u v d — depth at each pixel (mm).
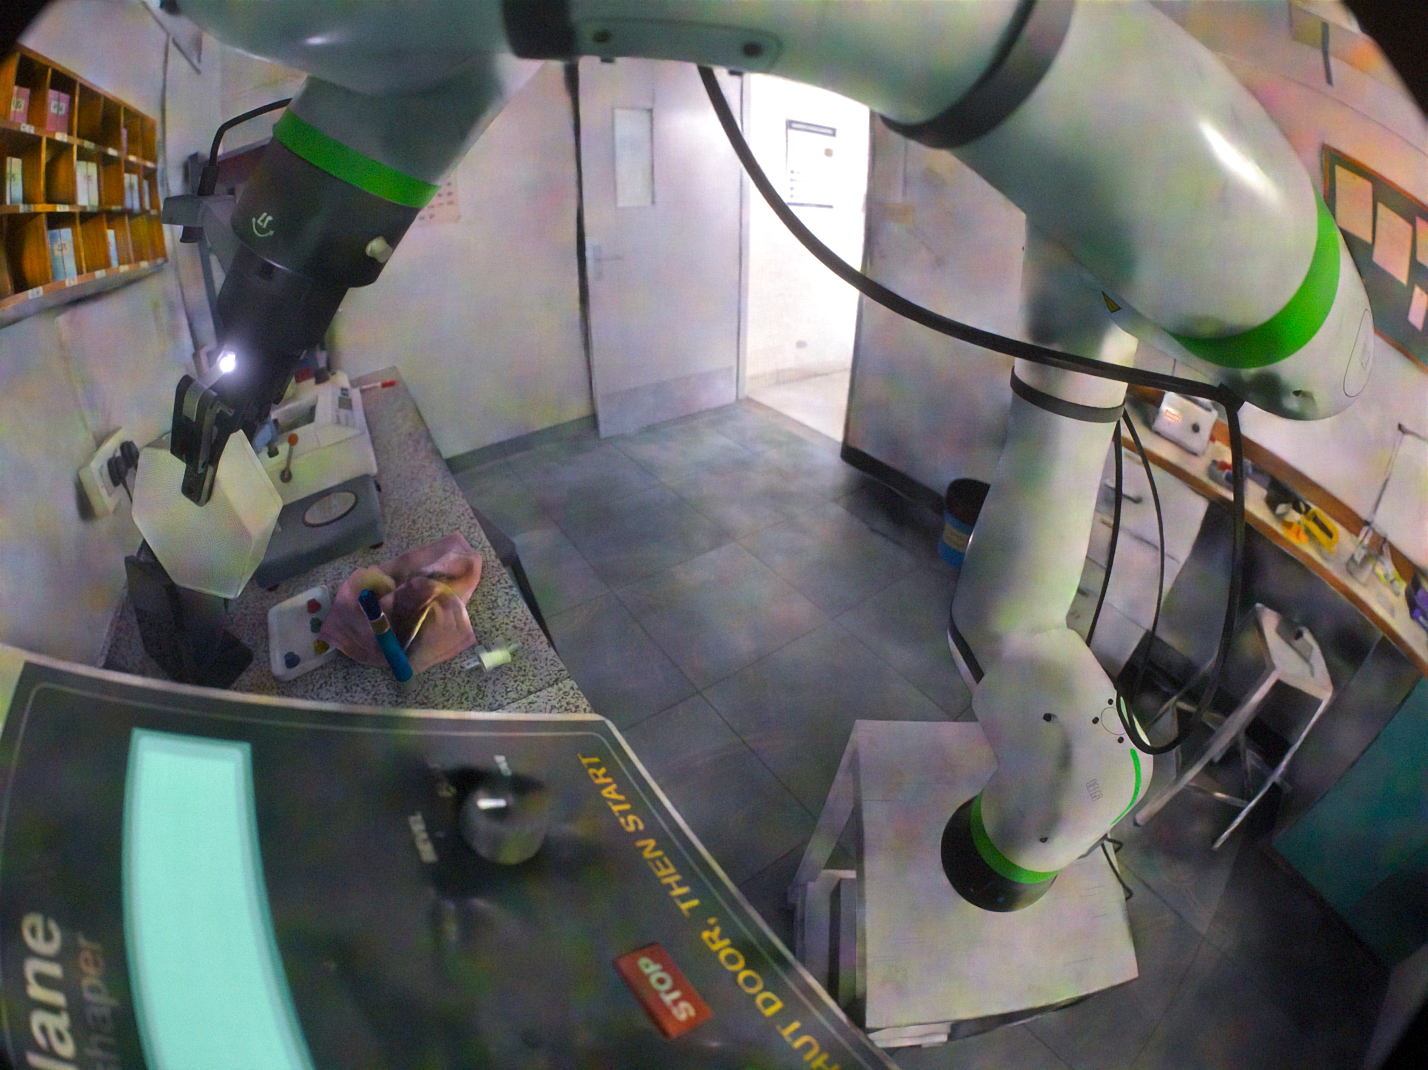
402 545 750
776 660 1745
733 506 2470
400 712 186
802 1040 128
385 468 953
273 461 771
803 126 2716
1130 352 304
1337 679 875
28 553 291
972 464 2168
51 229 243
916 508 2466
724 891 184
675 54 105
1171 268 116
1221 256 98
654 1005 122
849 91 114
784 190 2935
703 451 2905
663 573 2099
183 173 841
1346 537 784
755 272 3170
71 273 298
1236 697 1310
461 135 191
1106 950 383
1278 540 794
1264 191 73
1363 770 560
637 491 2581
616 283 2586
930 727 664
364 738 162
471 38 90
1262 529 831
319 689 528
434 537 765
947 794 583
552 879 154
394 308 2150
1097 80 75
